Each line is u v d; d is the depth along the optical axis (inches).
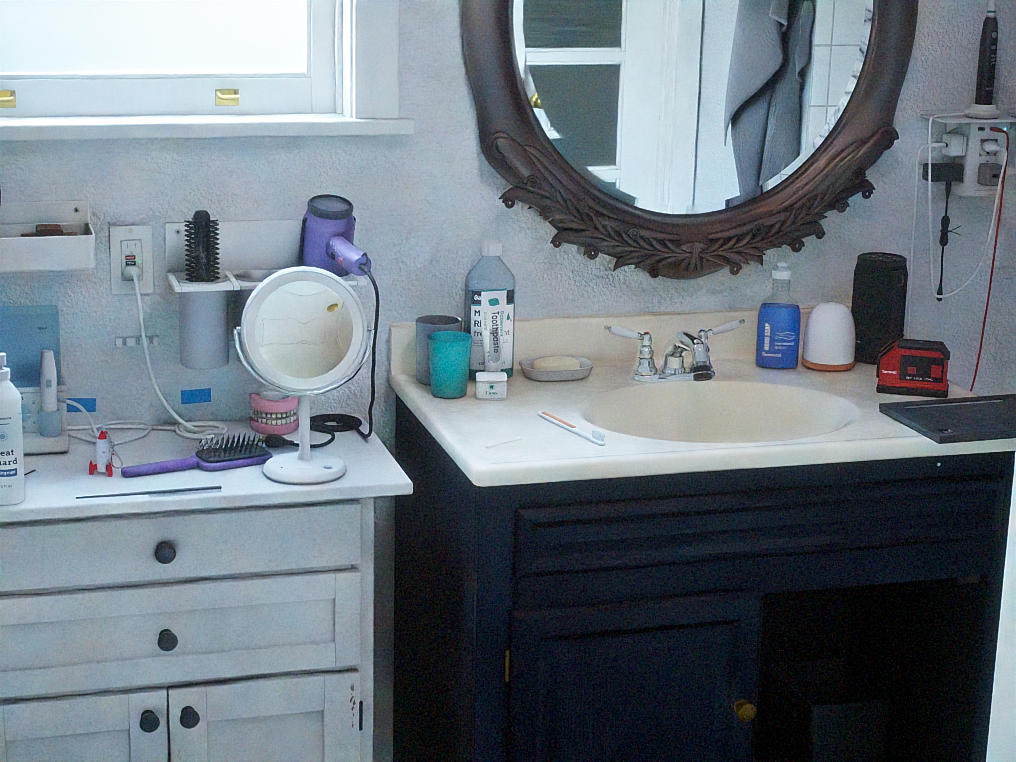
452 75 124.74
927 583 132.02
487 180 127.24
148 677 114.83
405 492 114.37
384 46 122.32
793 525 114.69
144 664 114.55
